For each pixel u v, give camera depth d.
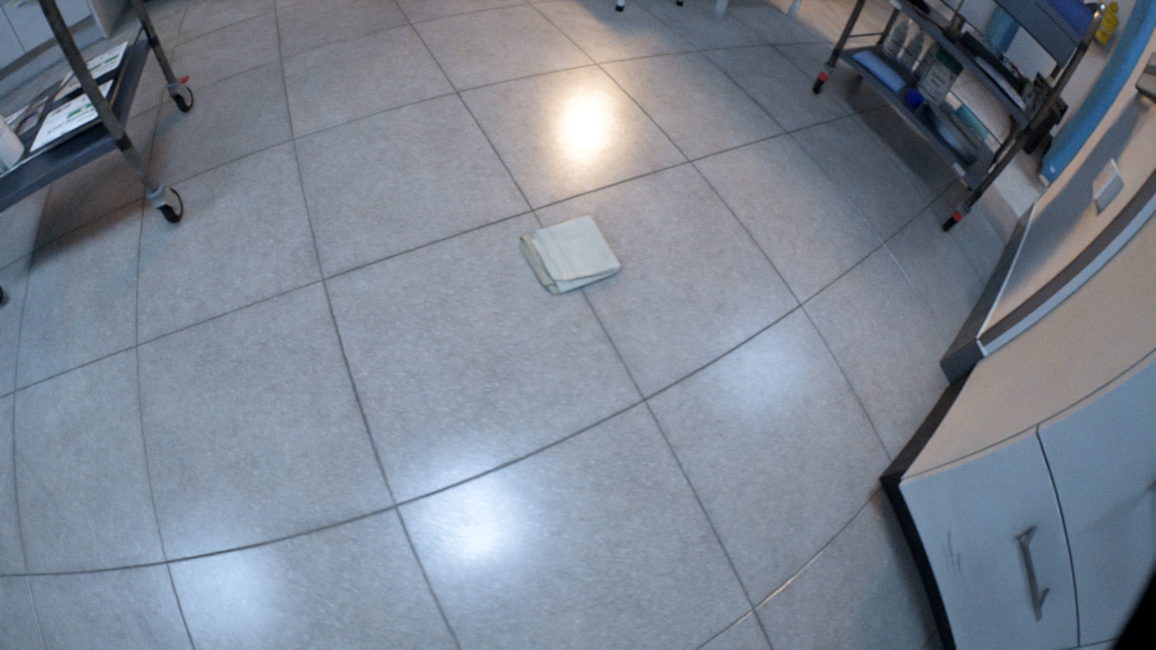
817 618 0.426
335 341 0.700
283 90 1.067
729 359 0.688
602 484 0.584
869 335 0.703
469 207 0.852
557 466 0.600
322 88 1.065
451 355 0.693
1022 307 0.433
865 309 0.736
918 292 0.758
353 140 0.953
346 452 0.604
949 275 0.786
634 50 1.195
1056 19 0.321
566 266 0.765
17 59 1.202
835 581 0.456
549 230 0.802
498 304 0.743
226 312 0.720
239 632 0.432
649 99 1.061
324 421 0.627
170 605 0.435
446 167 0.909
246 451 0.591
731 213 0.863
